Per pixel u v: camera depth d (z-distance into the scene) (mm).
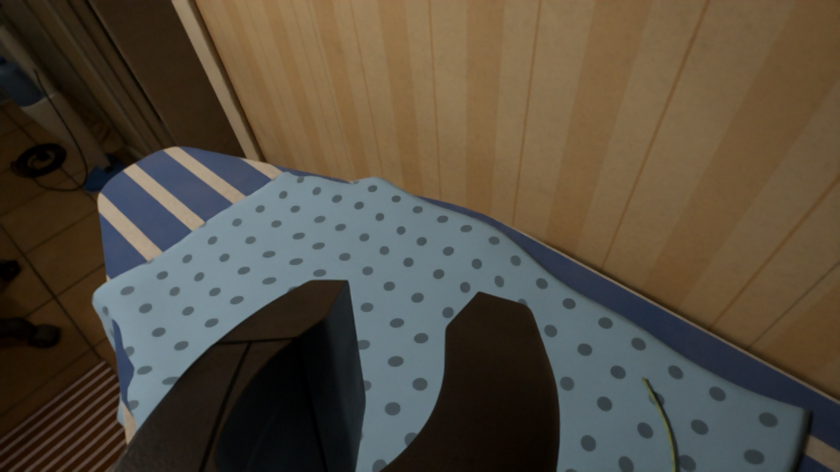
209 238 462
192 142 1708
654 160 346
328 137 679
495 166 471
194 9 691
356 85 546
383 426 332
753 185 309
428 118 495
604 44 316
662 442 311
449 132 486
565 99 364
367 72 515
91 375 1345
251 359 103
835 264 306
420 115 501
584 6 308
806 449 303
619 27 302
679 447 309
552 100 373
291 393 114
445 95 454
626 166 366
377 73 504
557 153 405
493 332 114
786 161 286
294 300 130
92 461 1192
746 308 376
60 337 1449
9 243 1732
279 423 111
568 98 362
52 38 1599
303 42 563
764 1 244
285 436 114
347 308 145
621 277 451
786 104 267
